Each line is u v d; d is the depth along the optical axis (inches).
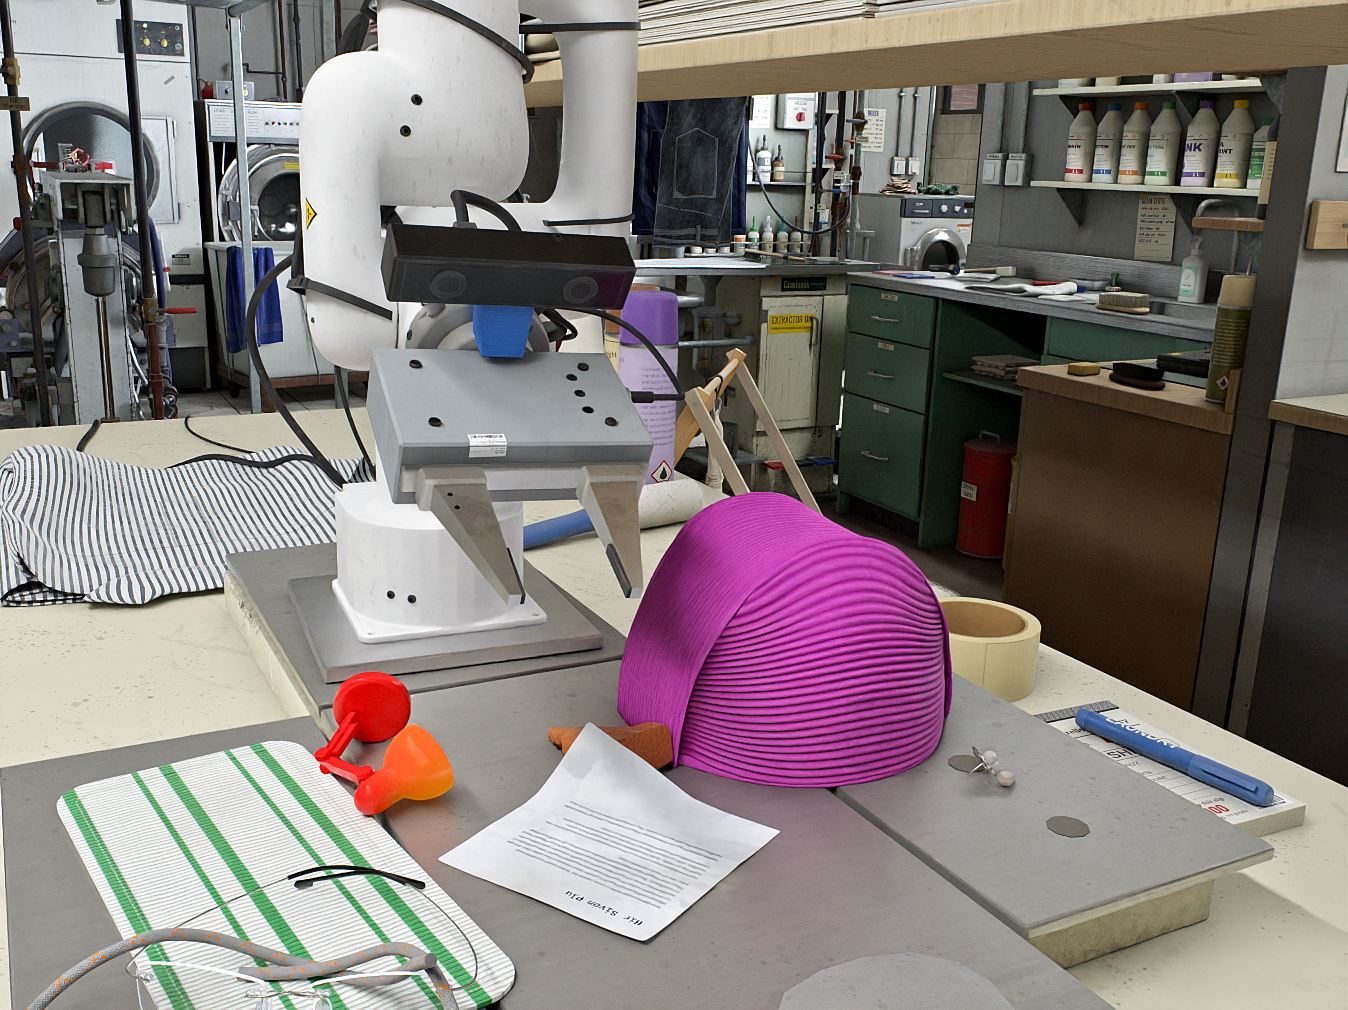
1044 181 167.18
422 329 26.81
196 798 25.91
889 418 176.43
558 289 25.57
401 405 24.39
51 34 240.07
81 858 23.83
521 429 24.67
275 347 246.60
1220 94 150.35
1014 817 26.37
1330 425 84.22
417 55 27.15
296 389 275.69
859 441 183.13
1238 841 25.68
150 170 252.65
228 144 295.85
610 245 25.94
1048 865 24.59
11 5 236.01
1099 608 104.90
